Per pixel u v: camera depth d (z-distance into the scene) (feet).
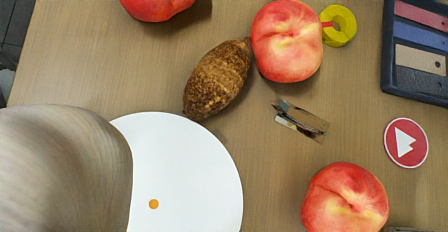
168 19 1.257
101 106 1.132
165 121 1.149
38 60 1.115
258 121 1.255
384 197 1.033
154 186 1.095
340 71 1.390
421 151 1.390
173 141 1.142
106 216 0.207
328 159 1.290
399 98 1.432
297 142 1.275
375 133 1.366
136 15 1.094
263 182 1.209
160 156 1.120
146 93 1.177
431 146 1.418
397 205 1.319
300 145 1.275
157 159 1.115
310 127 1.275
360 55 1.431
